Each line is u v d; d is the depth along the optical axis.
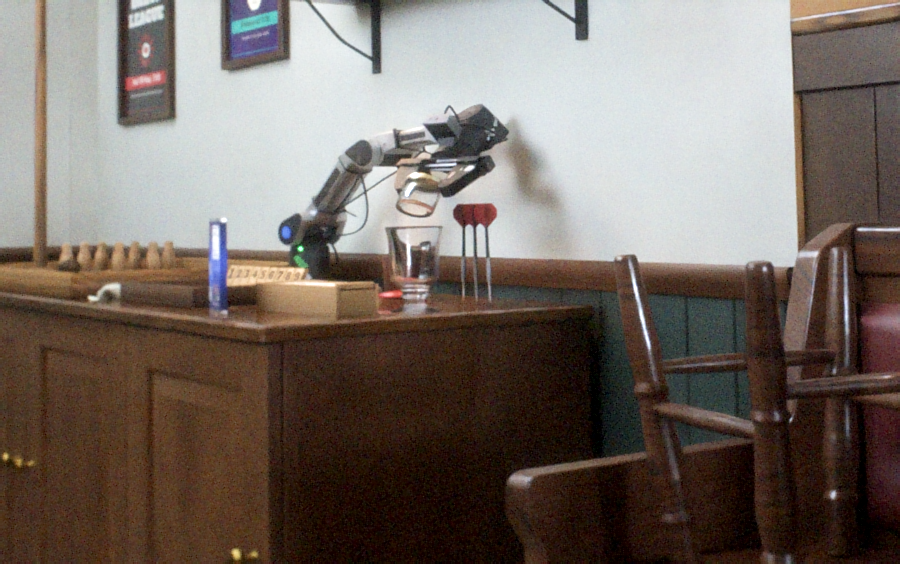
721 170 1.913
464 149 2.149
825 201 1.783
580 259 2.149
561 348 2.062
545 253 2.219
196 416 1.960
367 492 1.860
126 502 2.156
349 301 1.922
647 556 1.442
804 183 1.816
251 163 3.050
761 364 1.164
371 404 1.872
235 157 3.114
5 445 2.635
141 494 2.107
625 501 1.430
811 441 1.593
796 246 1.803
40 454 2.475
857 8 1.724
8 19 3.668
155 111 3.460
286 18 2.916
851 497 1.425
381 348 1.886
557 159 2.200
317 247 2.543
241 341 1.851
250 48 3.050
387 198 2.600
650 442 1.353
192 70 3.307
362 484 1.857
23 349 2.560
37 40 2.658
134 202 3.574
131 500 2.138
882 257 1.616
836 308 1.470
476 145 2.174
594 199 2.126
